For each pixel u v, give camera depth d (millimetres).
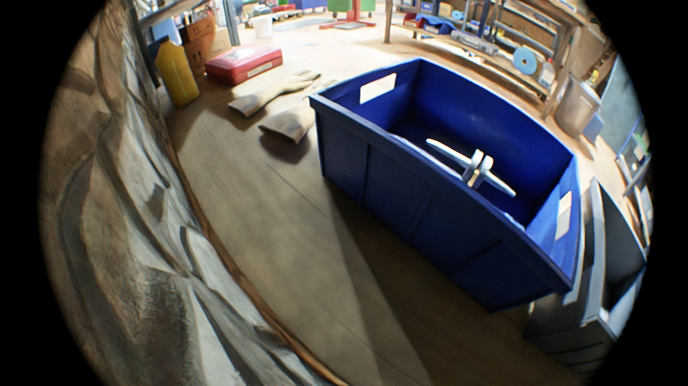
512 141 339
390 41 1612
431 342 239
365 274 303
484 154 413
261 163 429
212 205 369
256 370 123
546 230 236
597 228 156
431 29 1268
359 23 2020
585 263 260
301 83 594
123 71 228
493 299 232
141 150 223
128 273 72
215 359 92
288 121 469
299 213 362
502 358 203
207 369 75
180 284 131
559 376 133
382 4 4762
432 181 204
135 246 97
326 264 312
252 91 625
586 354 92
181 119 565
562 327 137
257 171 416
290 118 476
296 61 772
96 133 87
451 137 459
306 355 283
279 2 3096
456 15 2483
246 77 665
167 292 103
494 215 164
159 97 735
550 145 269
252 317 239
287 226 347
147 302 73
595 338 79
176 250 171
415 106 483
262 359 151
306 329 255
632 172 551
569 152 237
